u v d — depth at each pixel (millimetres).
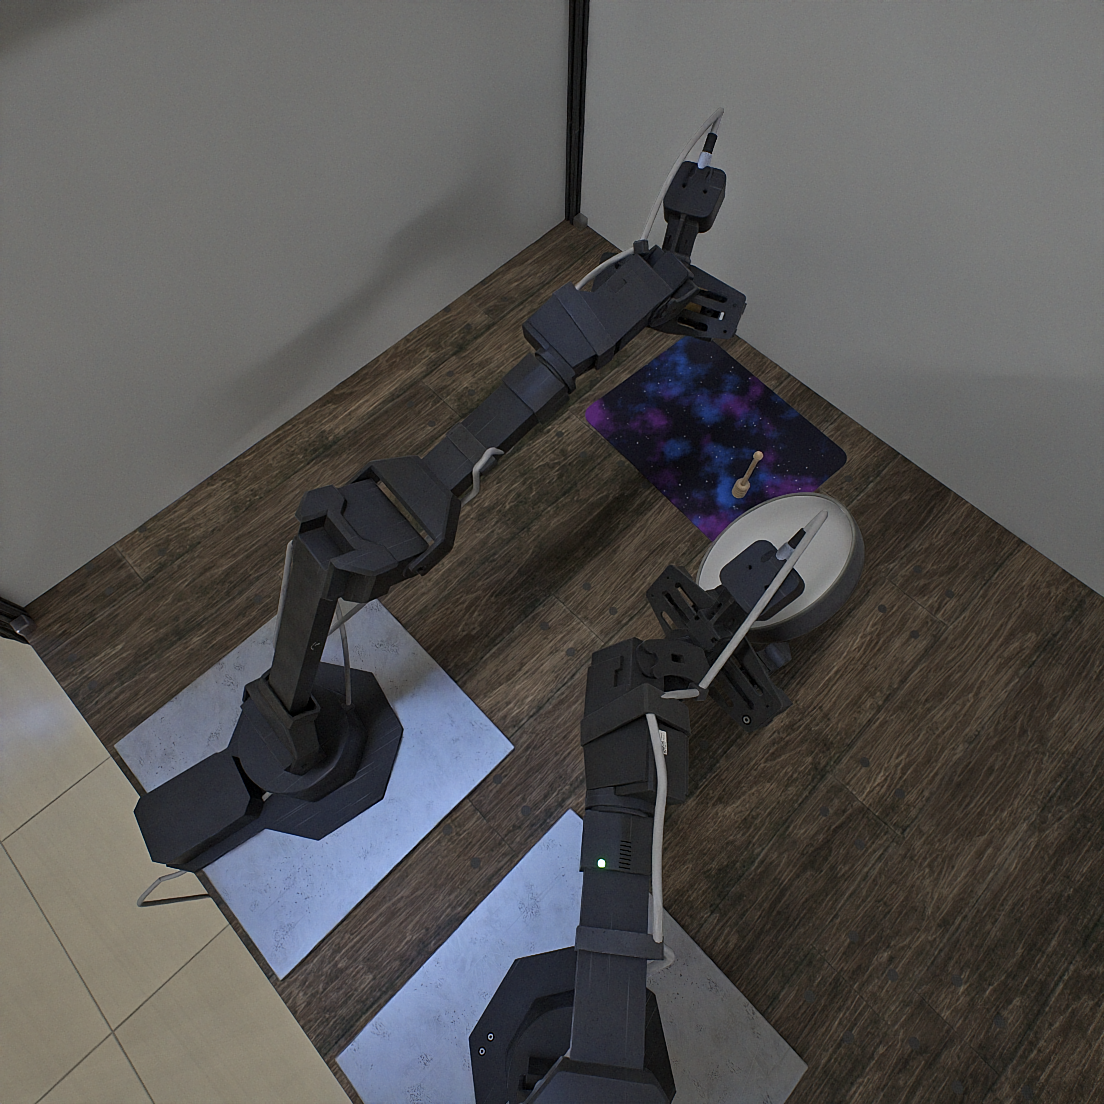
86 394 812
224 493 1028
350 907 802
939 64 687
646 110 978
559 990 761
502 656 929
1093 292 719
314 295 950
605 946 411
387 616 939
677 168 598
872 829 844
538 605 957
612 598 961
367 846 827
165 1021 1495
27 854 1624
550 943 786
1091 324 740
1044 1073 752
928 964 789
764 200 931
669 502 1019
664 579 614
